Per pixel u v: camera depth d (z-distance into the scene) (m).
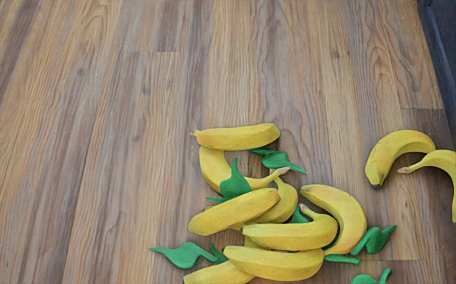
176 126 1.210
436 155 1.097
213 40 1.366
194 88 1.274
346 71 1.299
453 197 1.092
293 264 0.921
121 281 1.001
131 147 1.179
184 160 1.158
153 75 1.301
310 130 1.198
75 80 1.297
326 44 1.353
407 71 1.297
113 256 1.031
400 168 1.130
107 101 1.256
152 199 1.104
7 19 1.436
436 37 1.110
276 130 1.150
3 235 1.058
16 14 1.446
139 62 1.327
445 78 1.051
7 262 1.023
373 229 1.005
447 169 1.083
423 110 1.226
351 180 1.122
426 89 1.263
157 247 1.033
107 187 1.121
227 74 1.298
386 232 1.027
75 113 1.237
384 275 0.988
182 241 1.048
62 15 1.437
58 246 1.044
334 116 1.220
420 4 1.202
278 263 0.916
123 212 1.087
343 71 1.299
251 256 0.921
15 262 1.023
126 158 1.163
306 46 1.349
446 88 1.044
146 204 1.097
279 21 1.404
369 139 1.181
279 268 0.914
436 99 1.245
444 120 1.209
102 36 1.384
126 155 1.167
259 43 1.358
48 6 1.461
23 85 1.291
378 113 1.223
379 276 0.997
